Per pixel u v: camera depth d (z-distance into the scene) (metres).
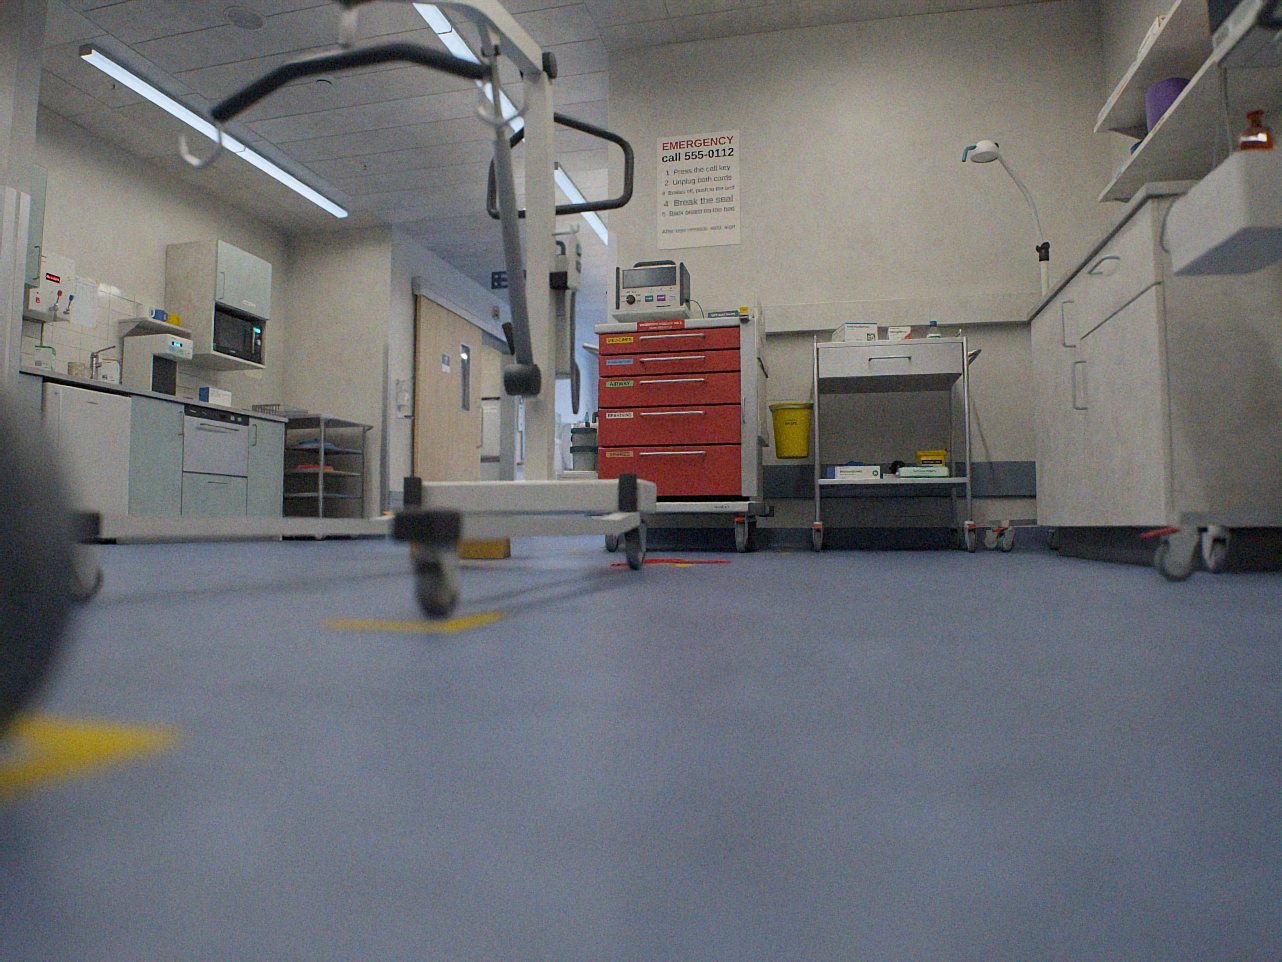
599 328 3.447
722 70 4.116
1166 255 1.842
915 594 1.256
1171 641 0.719
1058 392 2.671
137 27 3.936
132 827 0.275
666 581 1.579
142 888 0.228
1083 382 2.402
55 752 0.362
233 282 5.686
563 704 0.483
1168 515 1.815
